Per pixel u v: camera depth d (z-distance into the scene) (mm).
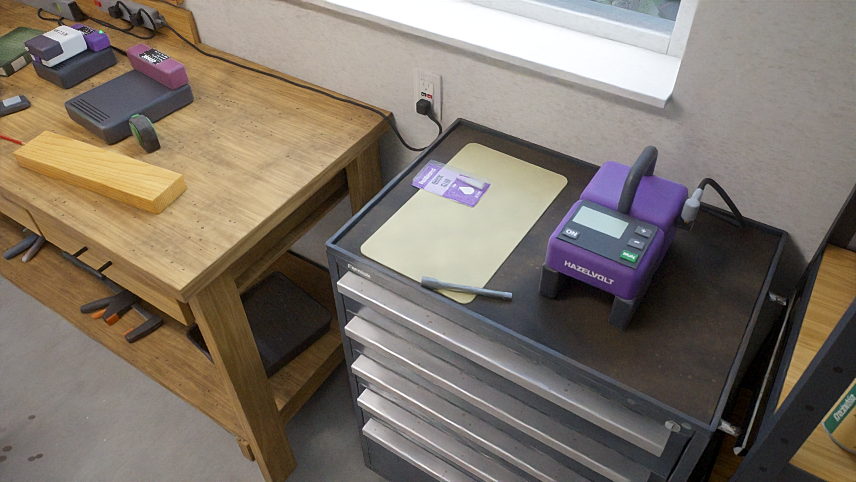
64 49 1591
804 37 949
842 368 685
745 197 1158
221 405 1778
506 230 1175
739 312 1037
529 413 1093
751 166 1116
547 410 1076
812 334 967
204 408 1773
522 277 1097
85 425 1986
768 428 825
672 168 1204
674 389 939
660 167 1217
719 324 1020
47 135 1416
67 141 1399
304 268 2135
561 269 1002
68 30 1613
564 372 985
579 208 1021
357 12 1359
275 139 1455
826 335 965
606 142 1250
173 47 1761
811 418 751
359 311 1229
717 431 1552
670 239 1083
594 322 1028
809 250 1152
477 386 1132
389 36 1391
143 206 1284
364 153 1547
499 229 1177
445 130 1383
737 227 1156
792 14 940
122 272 1352
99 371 2124
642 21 1227
